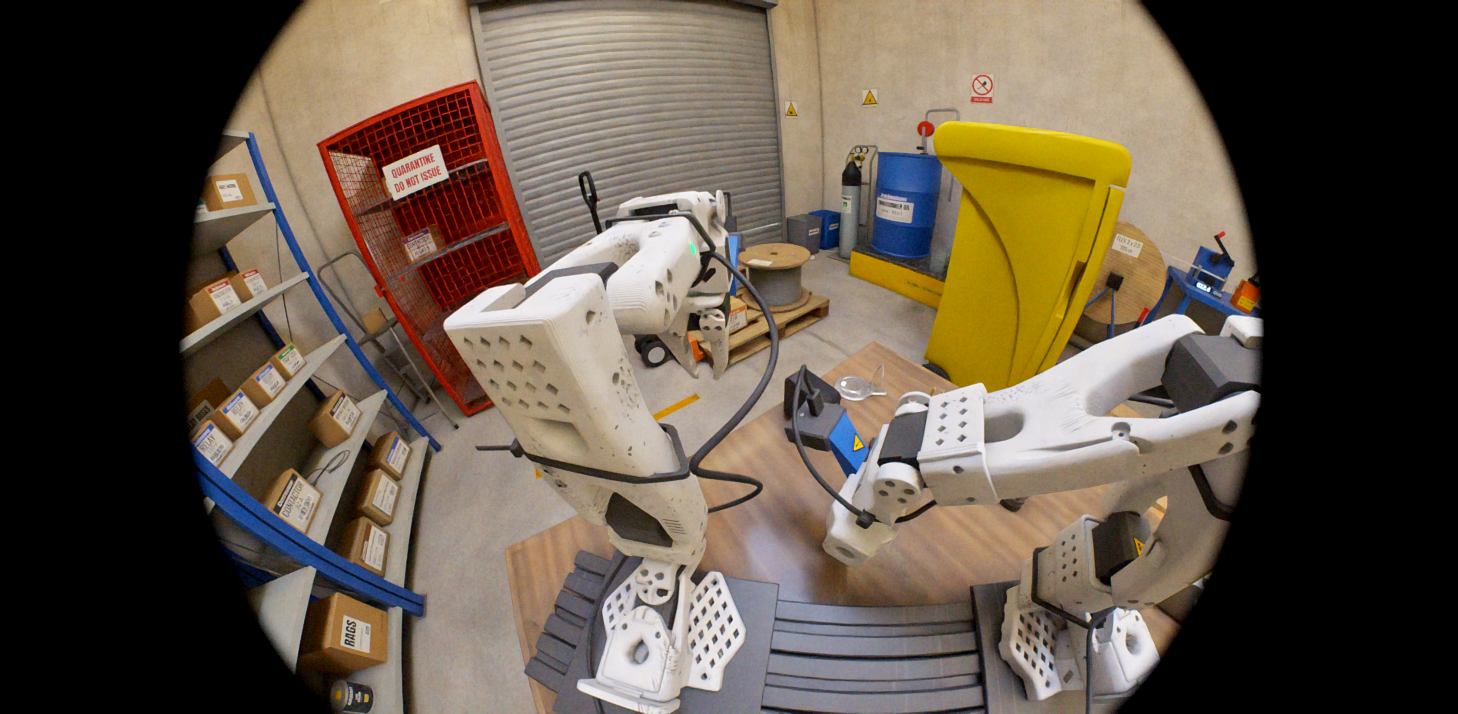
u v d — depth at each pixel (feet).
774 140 8.628
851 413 1.255
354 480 3.045
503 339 0.219
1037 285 2.559
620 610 0.575
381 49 2.545
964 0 3.639
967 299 3.450
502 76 4.304
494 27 3.631
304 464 2.130
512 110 4.793
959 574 0.633
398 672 1.269
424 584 2.498
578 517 0.980
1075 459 0.198
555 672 0.464
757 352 6.221
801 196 10.496
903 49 5.677
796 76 7.951
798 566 0.780
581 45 4.800
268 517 0.901
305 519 1.401
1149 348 0.176
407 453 3.877
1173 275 2.329
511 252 6.318
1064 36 2.477
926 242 7.171
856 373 1.458
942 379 1.321
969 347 3.683
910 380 1.356
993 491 0.283
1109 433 0.174
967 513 0.782
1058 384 0.273
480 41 3.551
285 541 0.971
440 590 2.485
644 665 0.360
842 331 6.483
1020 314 2.862
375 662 1.192
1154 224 2.648
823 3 6.486
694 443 4.524
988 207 2.686
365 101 2.888
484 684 1.668
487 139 3.621
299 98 1.877
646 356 5.959
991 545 0.667
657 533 0.427
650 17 5.128
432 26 2.922
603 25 4.773
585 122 5.799
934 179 6.131
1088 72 2.511
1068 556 0.304
